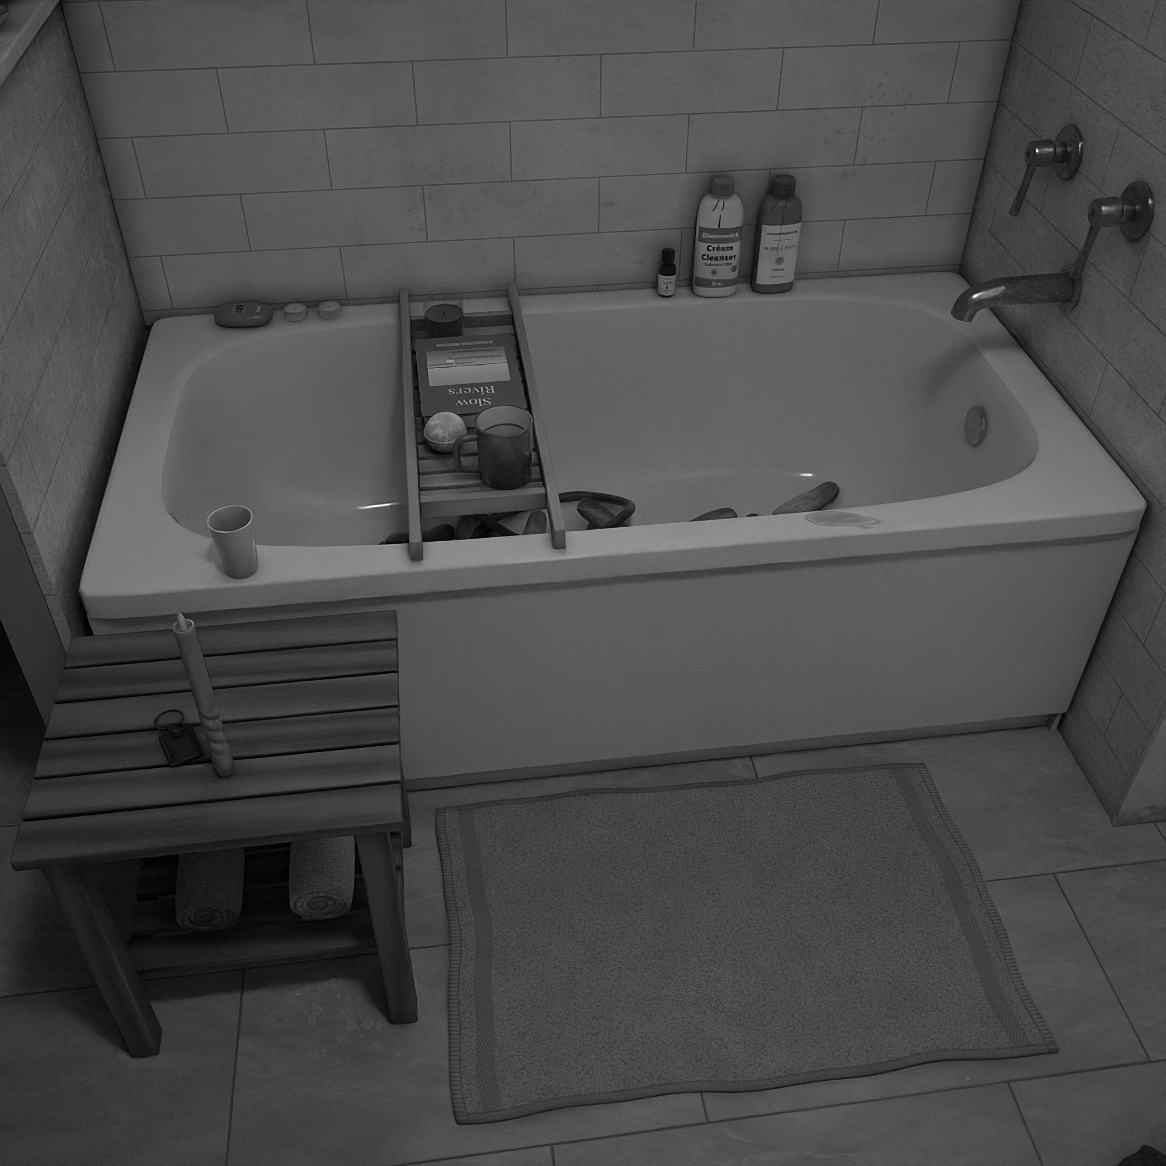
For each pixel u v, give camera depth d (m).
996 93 2.063
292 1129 1.521
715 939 1.728
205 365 2.005
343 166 1.989
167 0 1.790
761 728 1.917
